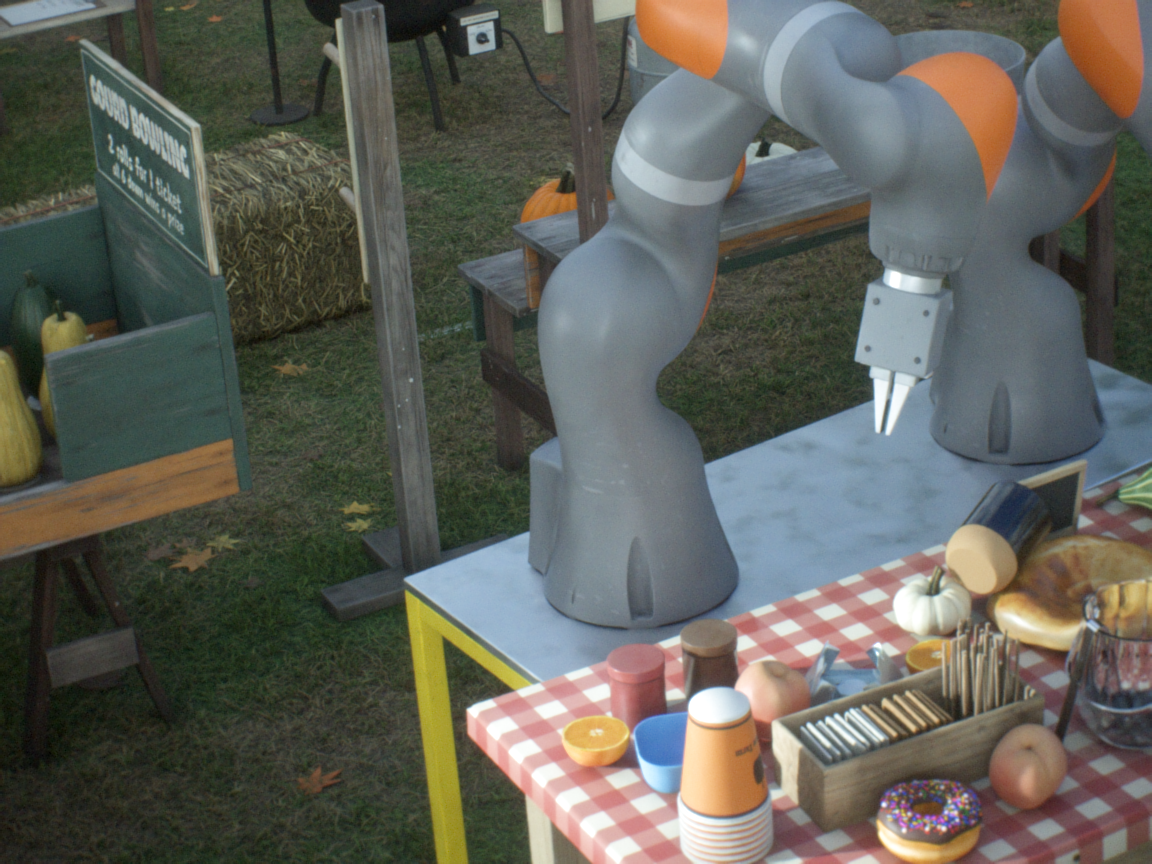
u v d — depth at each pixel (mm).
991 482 3249
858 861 2396
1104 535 2866
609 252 2893
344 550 4966
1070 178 3175
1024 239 3220
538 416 5004
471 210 6701
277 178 6017
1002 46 6159
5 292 4649
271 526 5091
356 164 4552
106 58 4457
